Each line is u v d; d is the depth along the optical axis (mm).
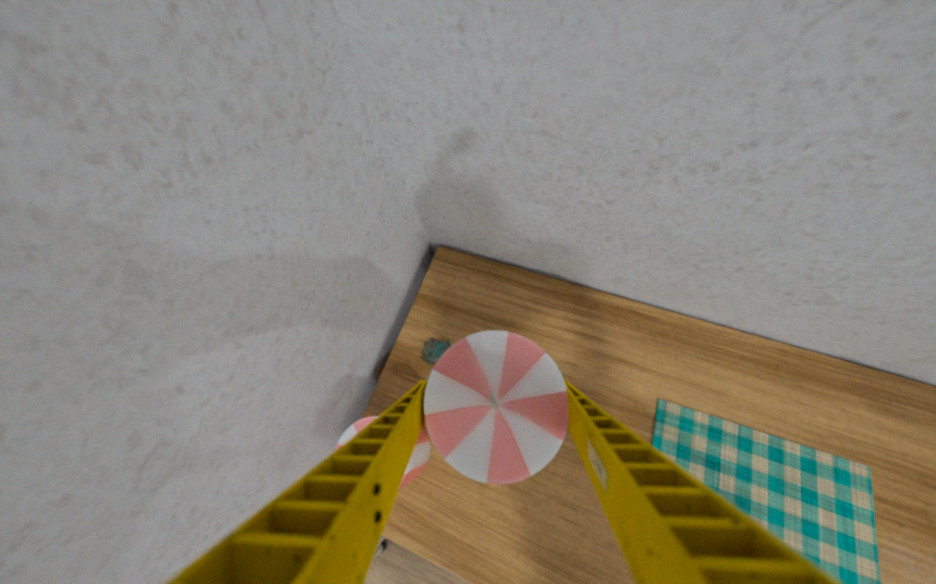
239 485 261
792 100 170
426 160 325
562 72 200
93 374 149
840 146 181
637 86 192
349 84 248
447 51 215
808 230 237
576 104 215
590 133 231
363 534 86
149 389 174
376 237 350
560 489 349
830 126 175
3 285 117
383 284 398
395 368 420
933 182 181
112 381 157
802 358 372
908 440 332
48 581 156
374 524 94
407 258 444
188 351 189
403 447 126
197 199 169
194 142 161
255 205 202
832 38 145
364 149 288
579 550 327
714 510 80
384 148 316
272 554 69
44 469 142
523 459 150
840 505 317
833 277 269
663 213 274
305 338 286
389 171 337
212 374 208
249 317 223
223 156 176
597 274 404
